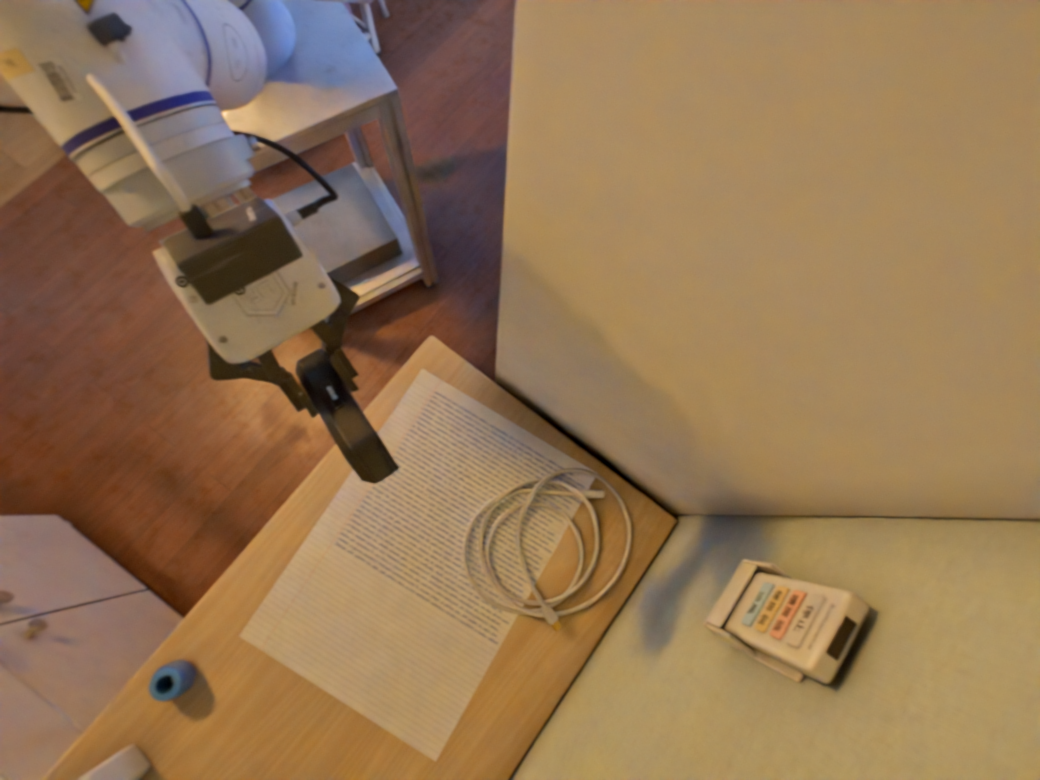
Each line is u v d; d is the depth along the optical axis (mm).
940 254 201
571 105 259
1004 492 291
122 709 704
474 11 2128
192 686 716
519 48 250
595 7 208
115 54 346
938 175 178
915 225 197
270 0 934
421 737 724
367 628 750
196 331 1743
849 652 350
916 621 320
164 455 1648
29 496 1591
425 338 1803
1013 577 286
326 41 1004
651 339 409
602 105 247
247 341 438
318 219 1601
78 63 342
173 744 700
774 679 396
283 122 957
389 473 475
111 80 350
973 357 230
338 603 754
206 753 700
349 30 1014
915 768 266
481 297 1853
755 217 243
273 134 950
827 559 436
